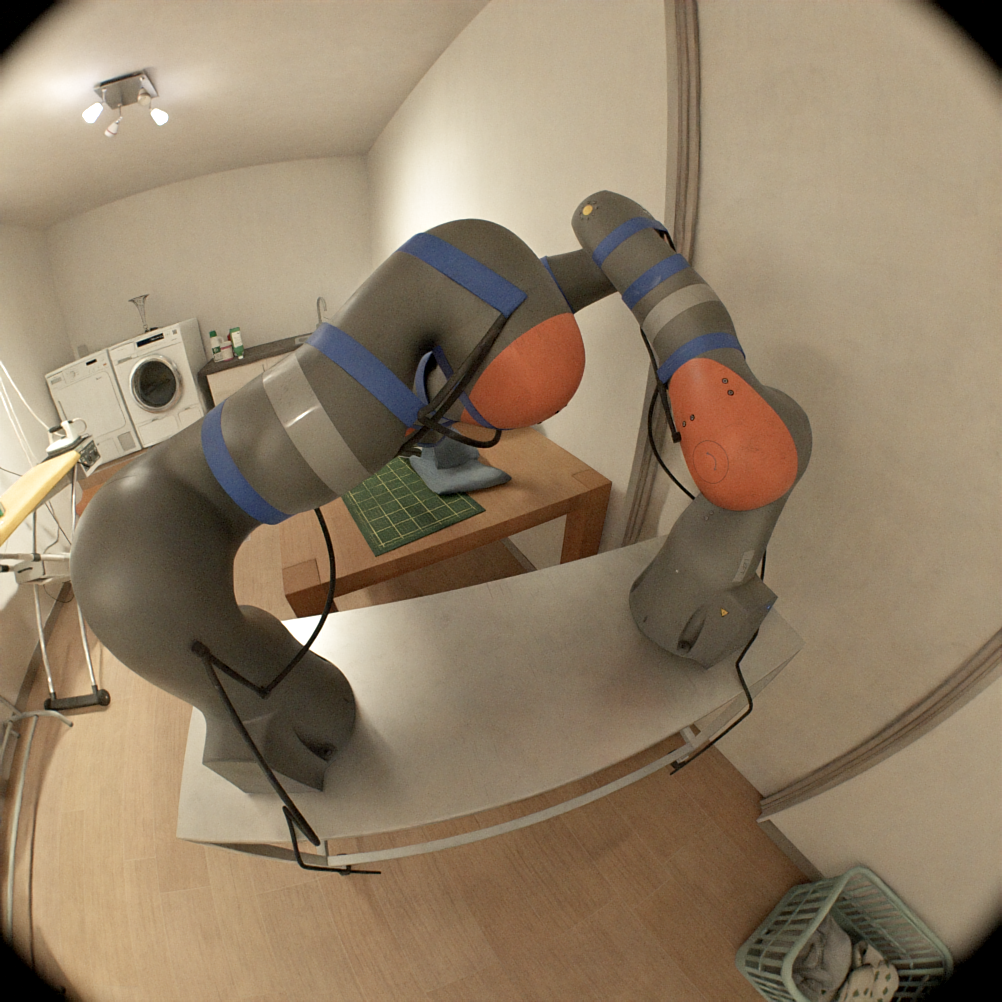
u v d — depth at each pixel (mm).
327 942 507
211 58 583
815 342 517
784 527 693
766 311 586
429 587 1723
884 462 454
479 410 367
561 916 616
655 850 751
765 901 521
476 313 285
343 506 966
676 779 938
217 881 573
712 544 507
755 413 369
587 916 608
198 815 309
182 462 267
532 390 313
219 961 359
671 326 456
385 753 445
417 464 1073
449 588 1720
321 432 255
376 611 669
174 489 252
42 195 766
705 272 674
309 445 254
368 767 424
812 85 263
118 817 611
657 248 435
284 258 2482
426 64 1049
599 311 921
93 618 176
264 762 217
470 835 709
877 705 490
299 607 733
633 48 436
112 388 1756
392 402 282
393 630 634
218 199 1909
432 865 752
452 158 1248
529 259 289
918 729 368
